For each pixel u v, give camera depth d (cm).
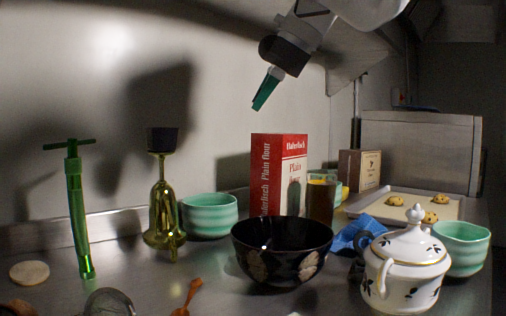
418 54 244.7
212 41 72.0
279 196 64.4
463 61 212.8
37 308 24.9
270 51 43.1
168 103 64.9
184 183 70.3
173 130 45.3
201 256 48.9
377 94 160.7
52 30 41.9
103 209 54.9
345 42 93.5
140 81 58.9
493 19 177.5
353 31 80.7
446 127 98.3
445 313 28.0
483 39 189.7
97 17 48.7
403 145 112.1
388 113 115.8
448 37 214.9
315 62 108.2
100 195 54.3
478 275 35.4
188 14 65.4
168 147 45.2
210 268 44.6
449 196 87.2
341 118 127.1
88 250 35.8
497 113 194.5
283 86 95.0
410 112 108.8
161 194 46.3
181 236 48.0
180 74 66.3
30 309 21.1
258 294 37.3
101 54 51.1
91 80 50.4
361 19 37.1
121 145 57.3
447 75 226.6
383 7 33.8
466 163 93.1
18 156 40.2
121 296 25.7
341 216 73.9
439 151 101.1
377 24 35.9
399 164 113.8
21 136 40.5
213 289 38.1
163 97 63.7
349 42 92.9
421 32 220.3
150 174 63.1
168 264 44.6
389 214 72.9
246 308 33.8
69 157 33.7
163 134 44.3
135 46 56.7
